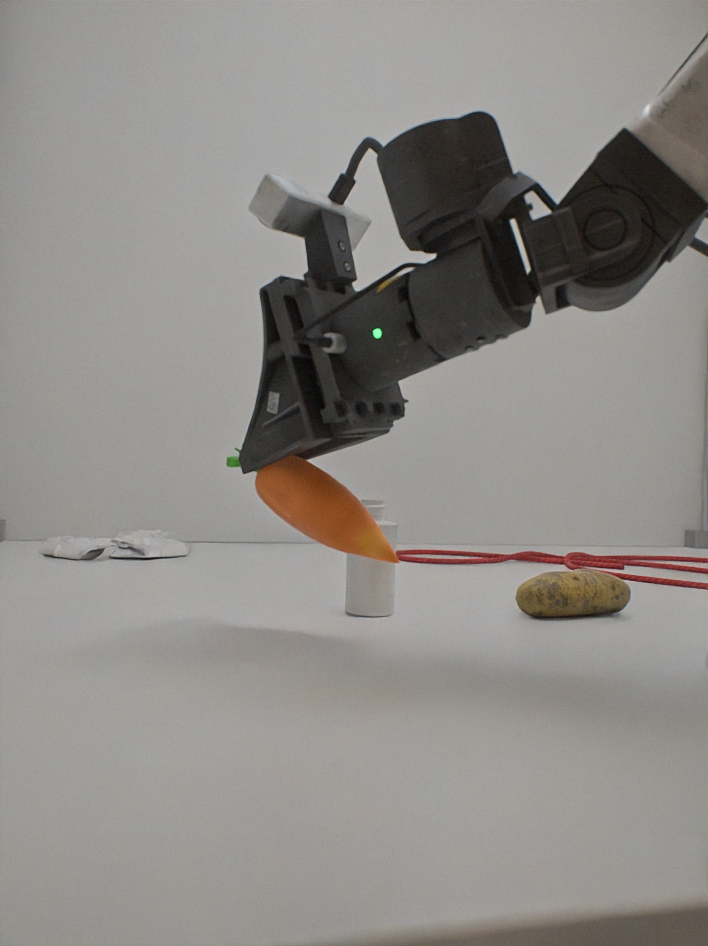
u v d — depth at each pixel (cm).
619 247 43.3
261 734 35.2
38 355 111.9
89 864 23.5
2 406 110.9
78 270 113.1
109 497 114.5
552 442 131.3
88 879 22.6
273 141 119.5
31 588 71.7
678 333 136.8
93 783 29.3
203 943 19.8
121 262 114.5
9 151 110.6
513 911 21.7
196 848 24.7
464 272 46.3
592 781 31.1
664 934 22.4
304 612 64.6
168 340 116.2
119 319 114.5
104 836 25.2
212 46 117.1
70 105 112.5
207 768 31.1
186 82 116.3
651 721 39.0
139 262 115.1
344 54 121.9
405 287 49.1
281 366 54.2
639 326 135.0
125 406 114.9
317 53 120.9
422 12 124.9
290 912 21.3
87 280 113.4
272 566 92.7
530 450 130.4
